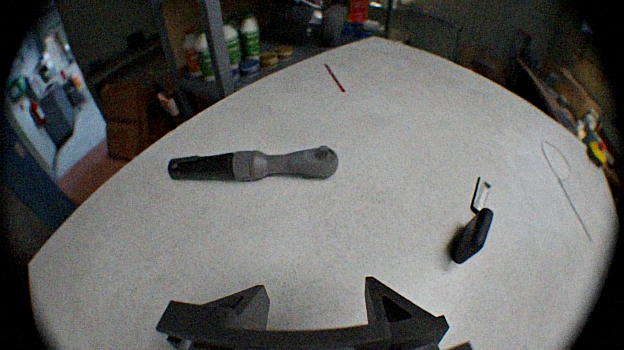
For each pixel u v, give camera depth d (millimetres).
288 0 706
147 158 347
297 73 538
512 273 190
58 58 3535
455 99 472
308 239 249
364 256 233
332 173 289
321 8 726
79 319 142
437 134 373
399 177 306
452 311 177
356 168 319
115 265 209
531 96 1413
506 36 1785
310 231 256
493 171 309
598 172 292
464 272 205
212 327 62
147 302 185
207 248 239
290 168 286
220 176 292
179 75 749
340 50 671
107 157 1335
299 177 310
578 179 281
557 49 1172
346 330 59
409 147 348
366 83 499
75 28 1042
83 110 2753
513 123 420
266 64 700
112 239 234
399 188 293
